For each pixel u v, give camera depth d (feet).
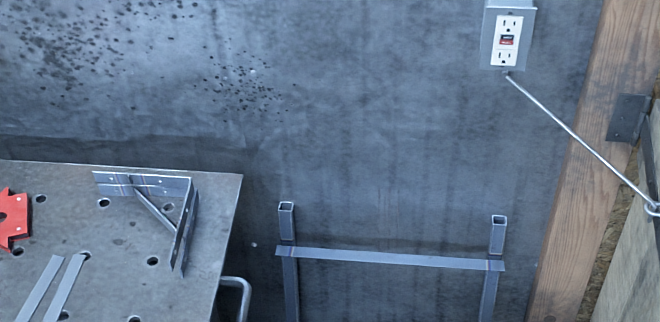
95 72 4.562
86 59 4.493
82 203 4.399
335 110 4.567
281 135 4.760
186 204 4.184
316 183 5.034
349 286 5.799
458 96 4.391
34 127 4.950
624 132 4.262
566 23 3.974
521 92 4.322
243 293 4.670
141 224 4.294
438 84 4.346
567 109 4.373
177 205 4.366
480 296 5.711
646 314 4.080
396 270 5.598
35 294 4.027
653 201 3.641
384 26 4.108
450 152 4.708
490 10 3.763
